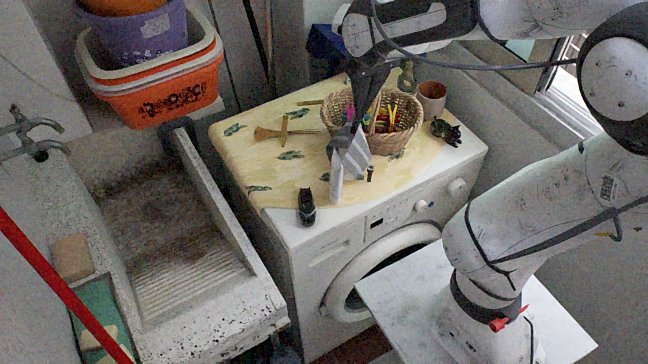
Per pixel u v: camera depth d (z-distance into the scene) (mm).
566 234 529
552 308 966
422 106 1307
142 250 1490
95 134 1431
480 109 1333
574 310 1338
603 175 488
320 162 1253
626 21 370
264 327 1110
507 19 525
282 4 1629
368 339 1827
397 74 1472
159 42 1265
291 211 1157
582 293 1282
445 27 562
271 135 1306
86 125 1416
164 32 1253
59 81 1286
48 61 1236
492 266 619
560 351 912
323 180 1215
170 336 1040
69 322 1067
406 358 908
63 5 1348
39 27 1275
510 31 537
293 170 1237
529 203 588
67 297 821
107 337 894
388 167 1238
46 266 785
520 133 1236
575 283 1289
